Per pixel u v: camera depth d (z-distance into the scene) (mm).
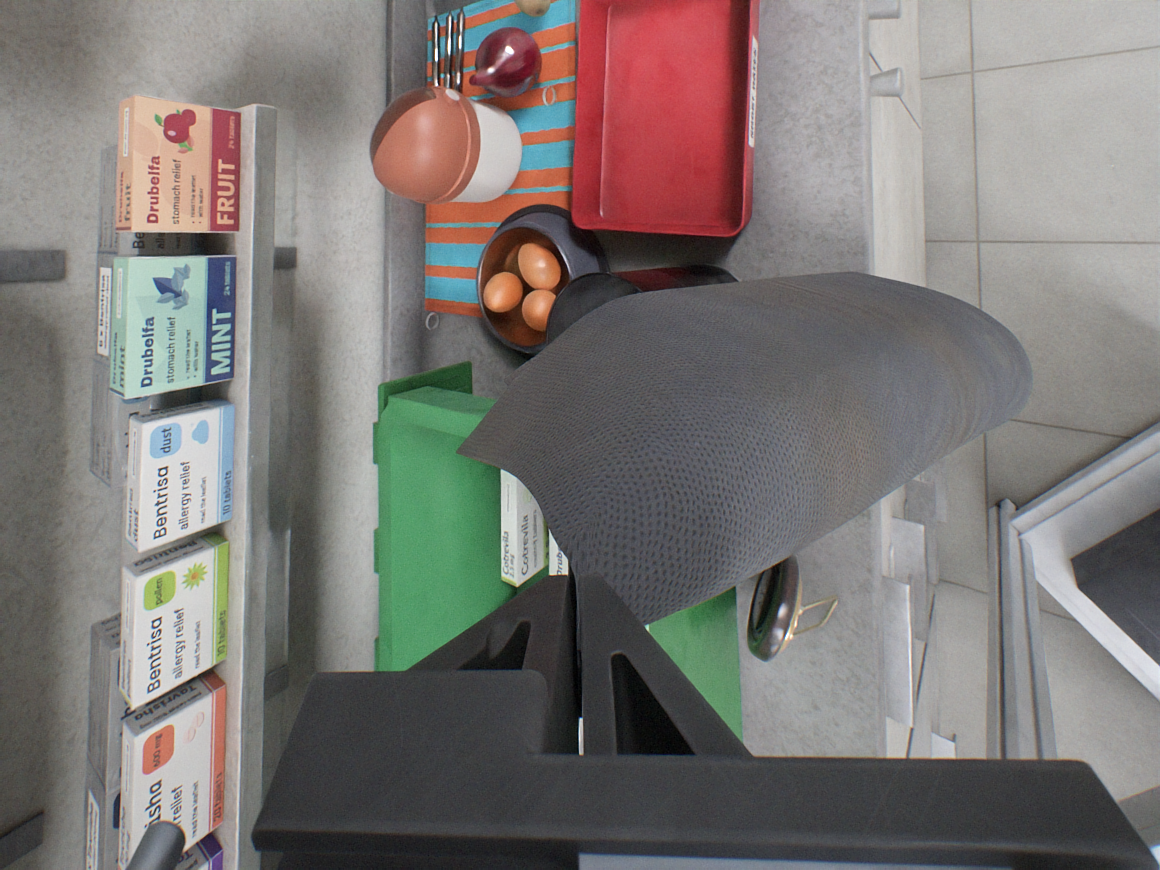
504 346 741
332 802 64
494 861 65
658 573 134
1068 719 1039
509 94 687
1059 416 1061
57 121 532
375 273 801
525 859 60
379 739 70
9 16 508
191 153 405
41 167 522
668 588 136
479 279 717
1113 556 860
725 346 224
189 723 395
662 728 93
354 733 71
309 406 719
